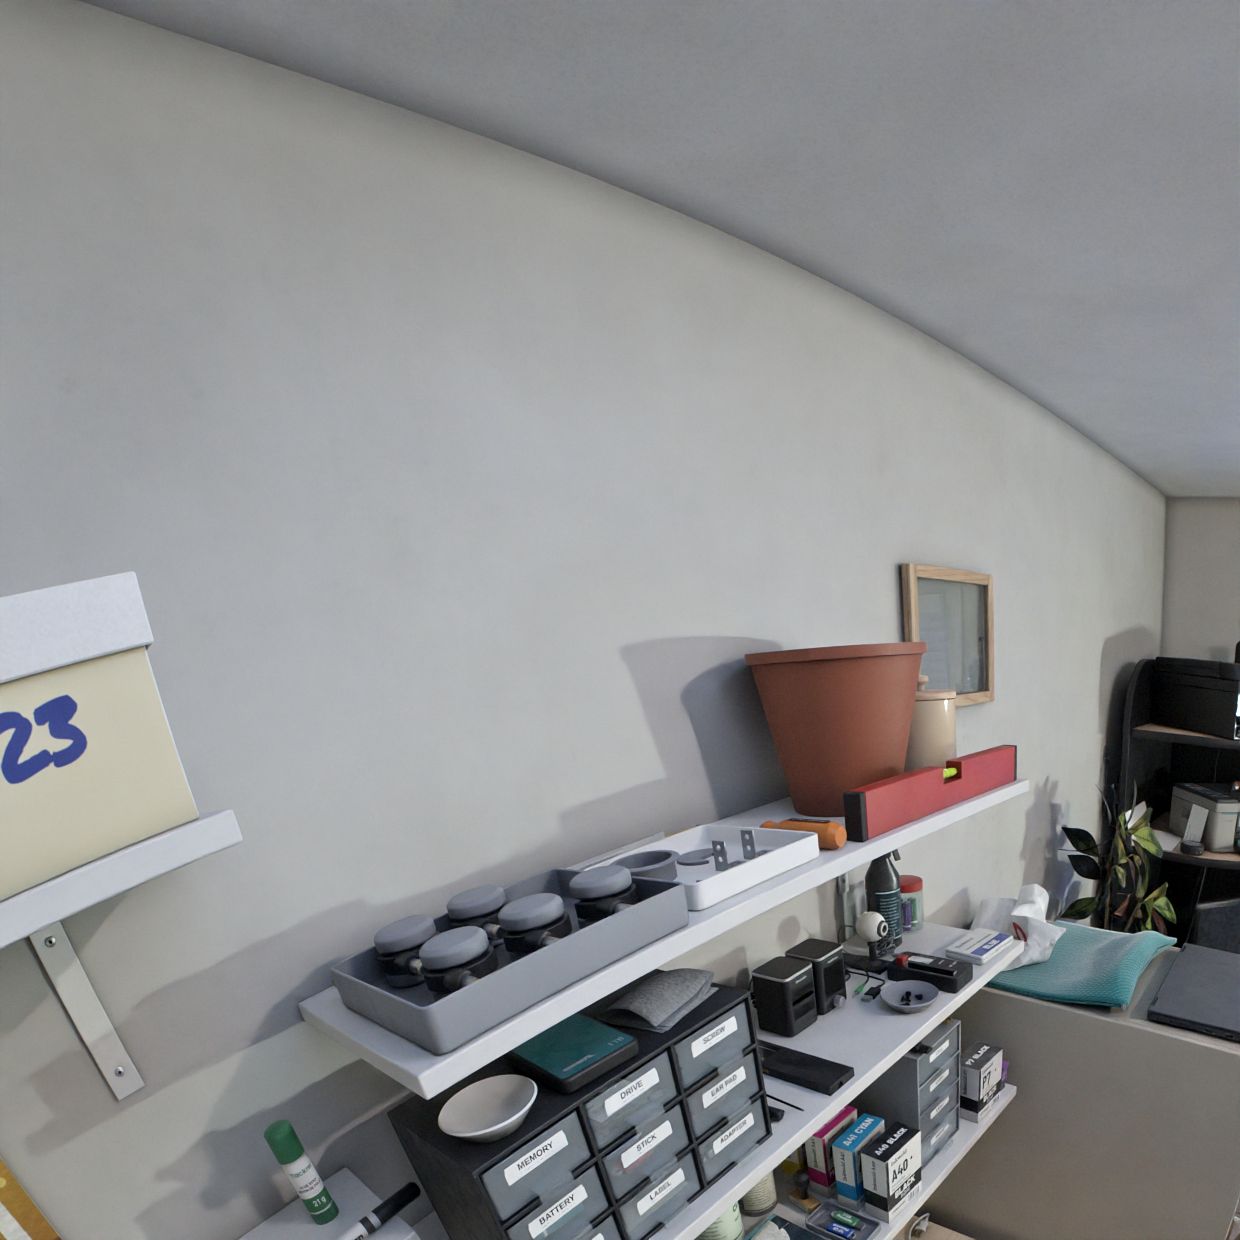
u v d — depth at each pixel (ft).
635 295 1.637
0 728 0.594
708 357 1.960
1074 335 2.707
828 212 1.666
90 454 0.834
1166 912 6.531
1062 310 2.437
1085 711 5.944
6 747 0.609
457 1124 1.666
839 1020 3.178
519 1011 1.496
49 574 0.876
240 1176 1.686
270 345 0.999
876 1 0.804
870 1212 3.501
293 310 0.993
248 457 1.094
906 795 2.546
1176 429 4.106
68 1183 1.275
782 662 2.337
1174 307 2.286
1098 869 6.098
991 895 5.320
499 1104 1.756
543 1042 1.940
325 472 1.253
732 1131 2.343
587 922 1.805
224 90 0.634
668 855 2.207
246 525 1.167
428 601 1.634
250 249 0.852
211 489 1.065
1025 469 3.954
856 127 1.233
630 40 0.847
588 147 1.183
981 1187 5.086
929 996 3.247
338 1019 1.590
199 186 0.711
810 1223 3.469
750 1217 3.546
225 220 0.783
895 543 3.195
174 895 1.358
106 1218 1.373
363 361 1.179
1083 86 1.043
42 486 0.791
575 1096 1.793
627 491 1.980
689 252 1.685
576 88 0.961
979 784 2.981
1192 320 2.389
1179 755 7.825
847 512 2.848
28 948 1.093
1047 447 4.093
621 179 1.352
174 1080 1.472
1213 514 6.272
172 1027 1.438
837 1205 3.519
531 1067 1.849
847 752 2.568
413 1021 1.357
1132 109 1.107
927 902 4.552
